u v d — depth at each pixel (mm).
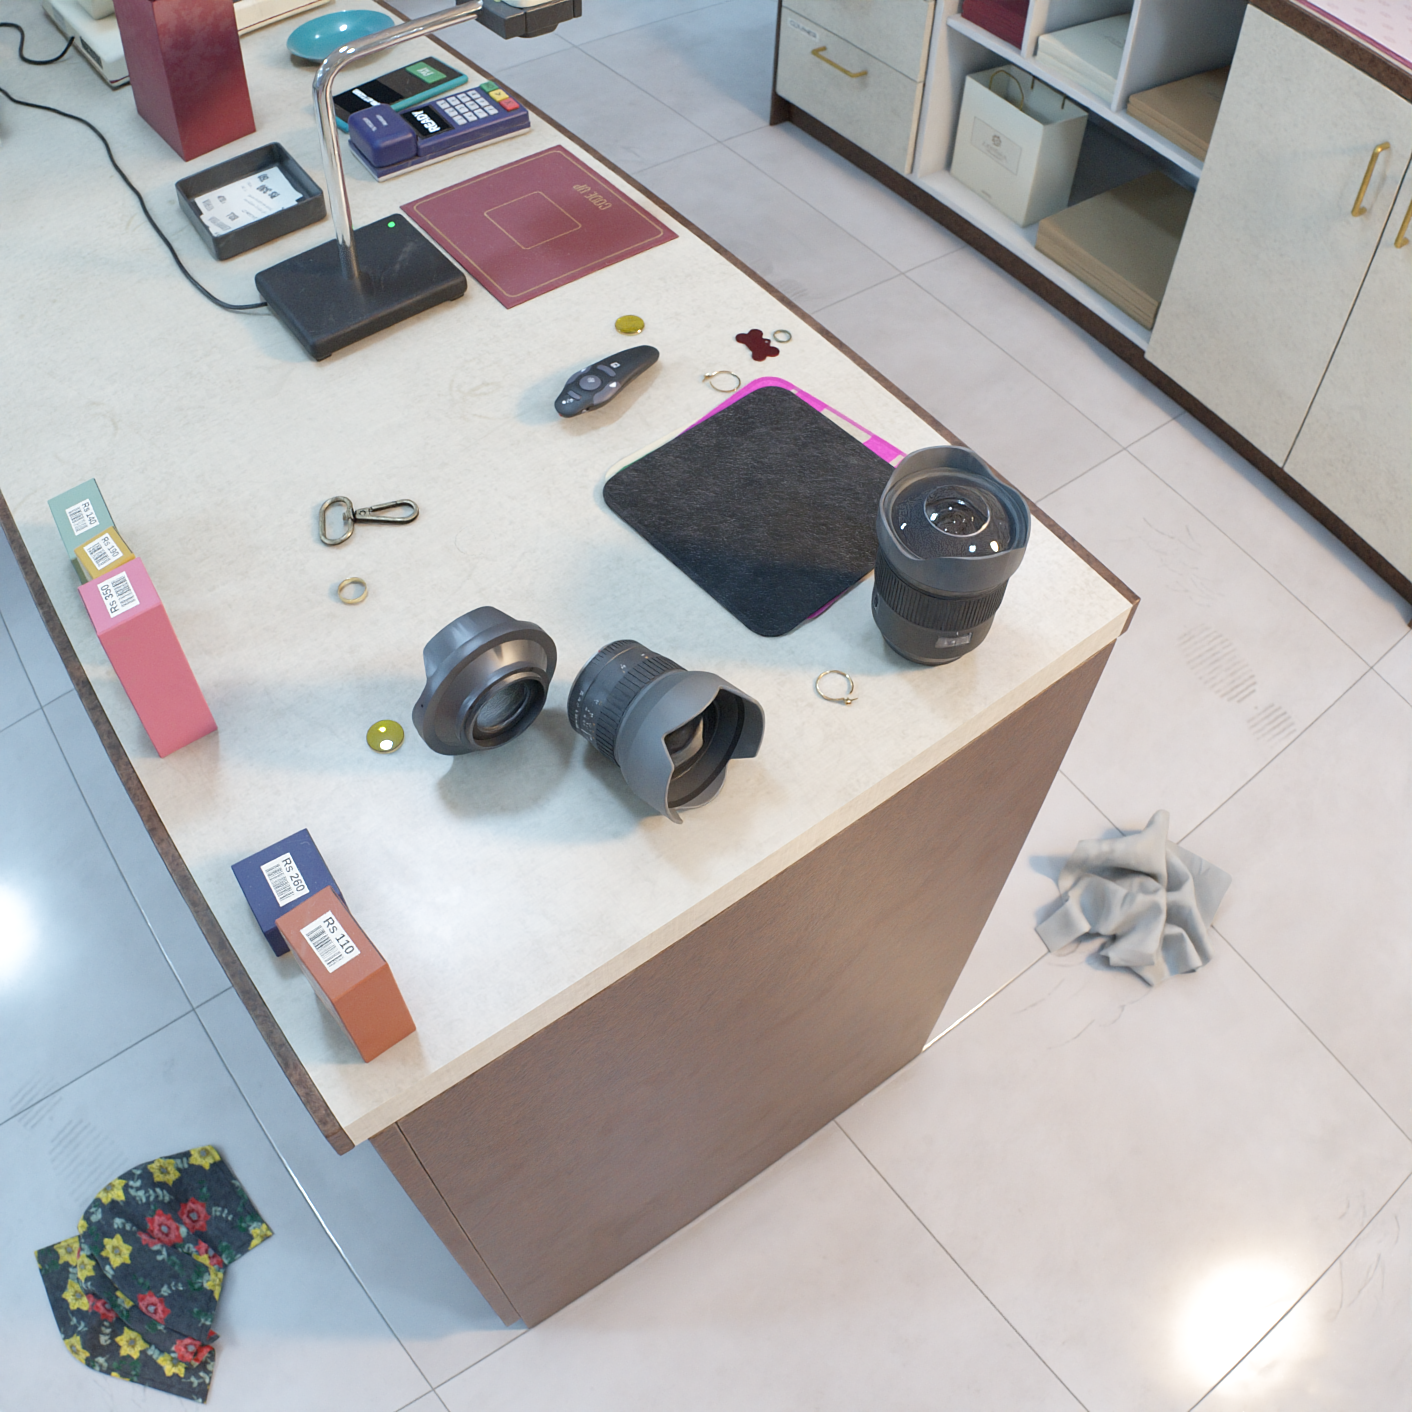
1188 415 2407
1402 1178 1570
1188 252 2132
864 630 921
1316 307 1959
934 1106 1649
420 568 943
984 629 868
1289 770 1953
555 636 911
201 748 851
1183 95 2131
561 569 945
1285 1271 1505
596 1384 1434
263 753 851
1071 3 2195
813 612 924
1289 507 2280
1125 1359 1448
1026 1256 1532
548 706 878
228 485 987
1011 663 908
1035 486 2279
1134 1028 1711
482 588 934
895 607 853
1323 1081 1659
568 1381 1435
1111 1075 1672
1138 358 2449
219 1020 1683
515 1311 1346
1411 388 1873
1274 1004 1729
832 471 1001
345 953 671
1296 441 2143
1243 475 2321
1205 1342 1455
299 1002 753
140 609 746
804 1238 1547
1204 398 2281
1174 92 2135
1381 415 1954
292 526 964
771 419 1032
